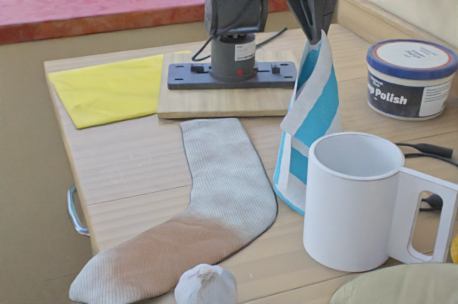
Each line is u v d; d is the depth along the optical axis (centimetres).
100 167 72.6
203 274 49.3
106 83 92.8
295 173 64.9
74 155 75.0
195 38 115.6
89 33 107.0
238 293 54.5
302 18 59.8
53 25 104.2
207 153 74.4
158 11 109.5
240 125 80.5
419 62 81.3
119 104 86.5
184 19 111.9
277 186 66.1
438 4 92.6
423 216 64.3
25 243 122.6
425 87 79.9
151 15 109.4
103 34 109.1
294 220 63.7
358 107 86.4
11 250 122.2
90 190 68.5
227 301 49.9
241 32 86.7
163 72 93.7
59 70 97.7
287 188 65.4
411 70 78.7
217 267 51.5
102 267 56.5
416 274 44.0
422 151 75.1
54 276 128.6
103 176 71.0
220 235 60.8
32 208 119.7
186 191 68.3
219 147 75.5
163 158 74.4
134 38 111.4
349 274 56.6
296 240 60.9
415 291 42.9
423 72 78.6
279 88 88.7
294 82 88.6
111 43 110.4
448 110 85.6
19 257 123.6
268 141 78.0
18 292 127.2
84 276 56.4
